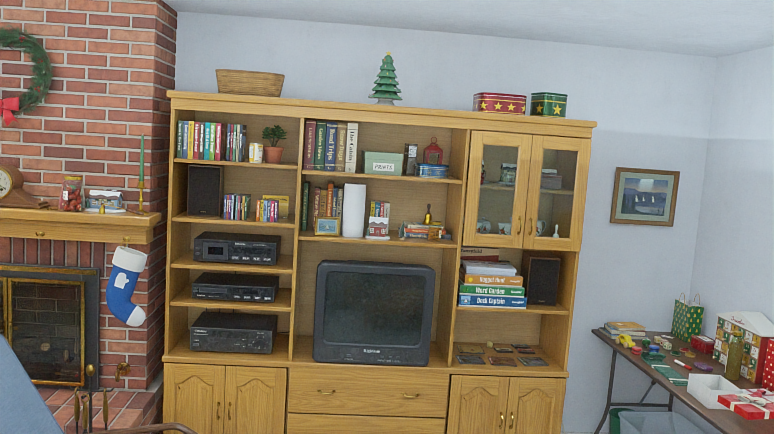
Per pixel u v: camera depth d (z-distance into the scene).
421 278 3.331
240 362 3.298
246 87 3.251
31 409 2.285
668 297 3.947
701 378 2.916
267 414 3.349
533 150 3.283
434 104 3.699
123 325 3.295
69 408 3.072
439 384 3.395
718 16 2.734
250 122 3.625
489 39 3.678
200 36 3.557
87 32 3.112
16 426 2.157
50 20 3.091
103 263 3.248
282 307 3.324
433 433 3.425
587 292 3.903
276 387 3.331
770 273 3.211
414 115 3.230
